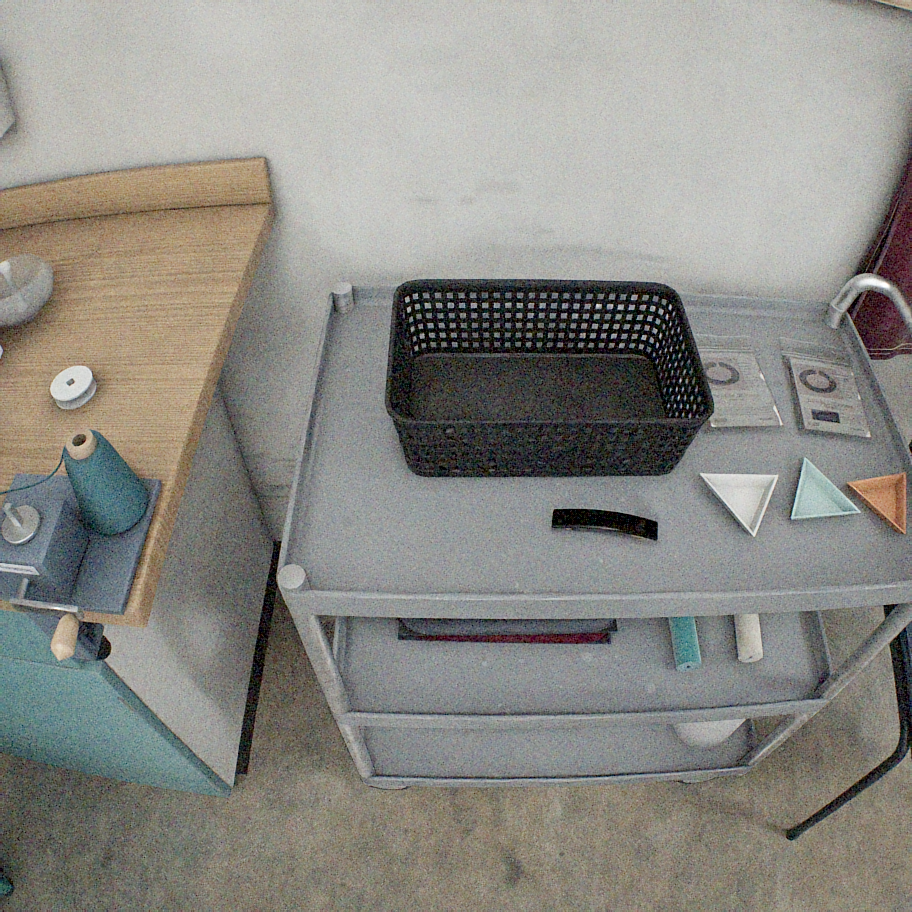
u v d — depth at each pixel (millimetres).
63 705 849
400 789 1252
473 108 775
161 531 580
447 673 933
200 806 1237
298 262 953
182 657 983
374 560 682
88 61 711
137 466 614
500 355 839
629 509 712
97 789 1243
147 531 572
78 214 869
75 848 1160
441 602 637
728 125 762
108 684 758
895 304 802
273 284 983
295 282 980
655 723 889
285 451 1261
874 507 691
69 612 482
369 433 777
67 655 466
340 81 753
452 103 772
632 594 630
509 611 648
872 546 675
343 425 785
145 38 697
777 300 879
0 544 490
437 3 677
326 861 1180
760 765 1262
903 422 1128
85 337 723
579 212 877
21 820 1181
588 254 925
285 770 1288
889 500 707
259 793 1258
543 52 716
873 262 860
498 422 652
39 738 1021
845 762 1244
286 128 800
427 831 1217
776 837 1166
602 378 816
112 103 761
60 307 758
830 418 772
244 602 1286
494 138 804
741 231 876
